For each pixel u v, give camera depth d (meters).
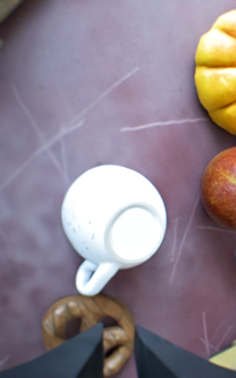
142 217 0.177
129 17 0.192
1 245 0.159
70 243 0.191
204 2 0.229
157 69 0.214
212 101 0.224
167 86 0.222
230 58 0.213
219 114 0.235
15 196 0.163
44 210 0.177
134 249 0.176
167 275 0.247
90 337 0.066
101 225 0.162
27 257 0.172
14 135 0.158
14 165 0.160
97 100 0.190
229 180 0.215
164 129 0.227
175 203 0.243
